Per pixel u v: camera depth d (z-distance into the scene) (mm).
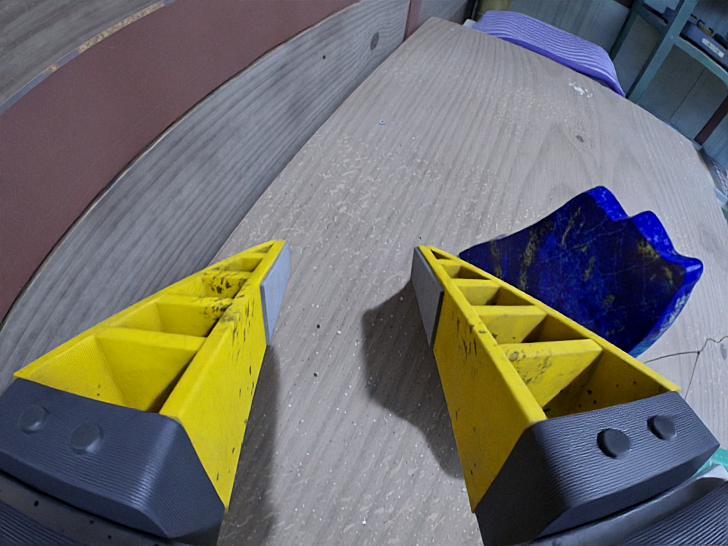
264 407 175
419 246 104
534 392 53
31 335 101
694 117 989
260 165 249
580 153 334
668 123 1049
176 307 60
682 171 370
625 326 92
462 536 144
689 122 1022
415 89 356
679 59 857
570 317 117
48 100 76
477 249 179
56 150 88
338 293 216
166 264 186
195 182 184
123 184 132
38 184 85
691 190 347
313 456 164
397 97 342
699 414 181
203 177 190
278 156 271
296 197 254
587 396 53
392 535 144
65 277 114
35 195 86
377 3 305
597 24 961
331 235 239
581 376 52
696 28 536
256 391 179
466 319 60
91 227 122
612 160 340
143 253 163
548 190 290
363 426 175
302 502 150
